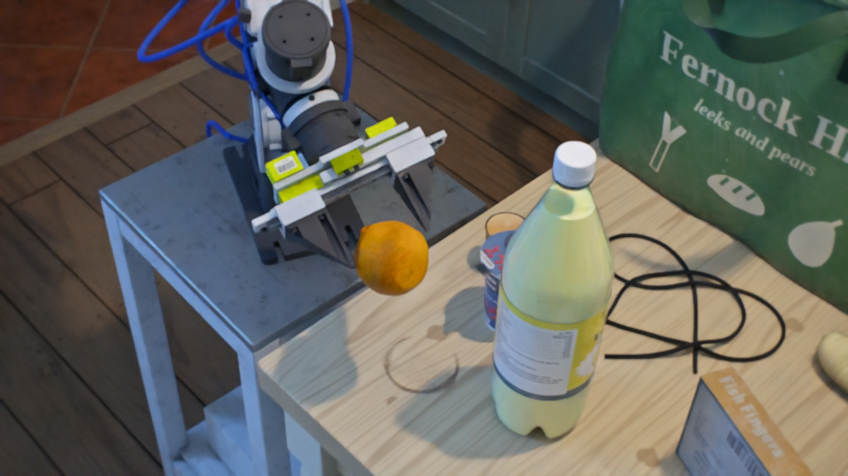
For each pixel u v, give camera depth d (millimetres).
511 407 1068
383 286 1006
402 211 1334
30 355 2108
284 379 1141
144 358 1540
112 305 2206
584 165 883
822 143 1145
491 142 2614
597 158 1413
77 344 2131
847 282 1204
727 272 1273
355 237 1286
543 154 2588
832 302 1235
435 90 2755
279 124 1197
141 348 1528
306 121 1031
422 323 1202
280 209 1008
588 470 1072
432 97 2733
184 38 2885
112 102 2672
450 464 1072
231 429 1612
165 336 1529
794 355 1186
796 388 1153
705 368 1169
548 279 938
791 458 942
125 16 2950
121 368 2093
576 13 2436
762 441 954
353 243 1291
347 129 1037
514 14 2574
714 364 1173
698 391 1015
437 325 1200
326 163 1021
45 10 2958
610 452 1088
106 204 1346
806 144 1160
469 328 1199
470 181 2511
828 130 1131
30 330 2153
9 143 2554
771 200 1231
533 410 1055
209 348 2135
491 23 2649
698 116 1253
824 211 1182
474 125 2659
